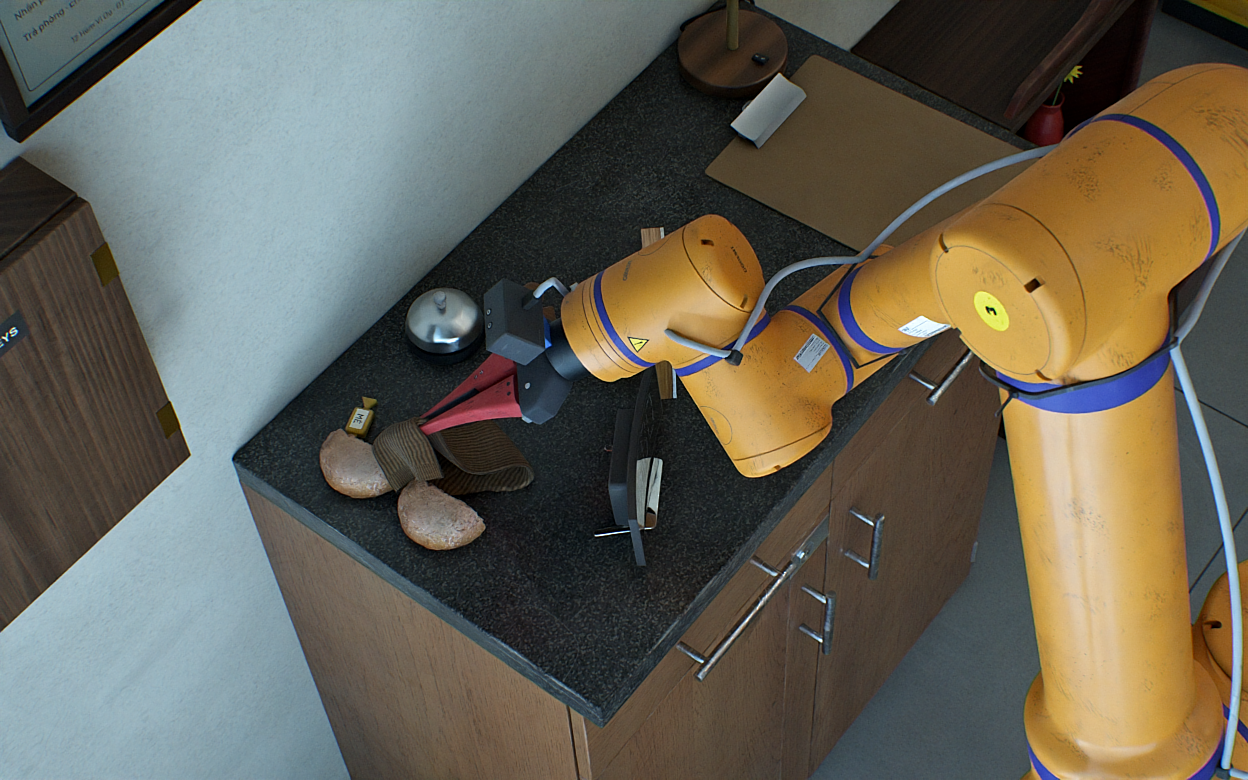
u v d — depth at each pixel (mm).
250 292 1906
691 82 2296
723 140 2254
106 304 1603
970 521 2821
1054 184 1237
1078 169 1243
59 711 2003
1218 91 1277
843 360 1801
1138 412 1306
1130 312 1249
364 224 2009
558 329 1834
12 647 1881
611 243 2171
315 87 1825
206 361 1904
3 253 1495
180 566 2052
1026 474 1372
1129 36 3155
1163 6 3821
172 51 1640
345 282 2035
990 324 1264
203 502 2026
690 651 2004
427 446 1936
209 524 2056
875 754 2945
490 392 1885
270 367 2001
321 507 1982
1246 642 1670
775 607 2232
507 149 2167
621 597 1910
